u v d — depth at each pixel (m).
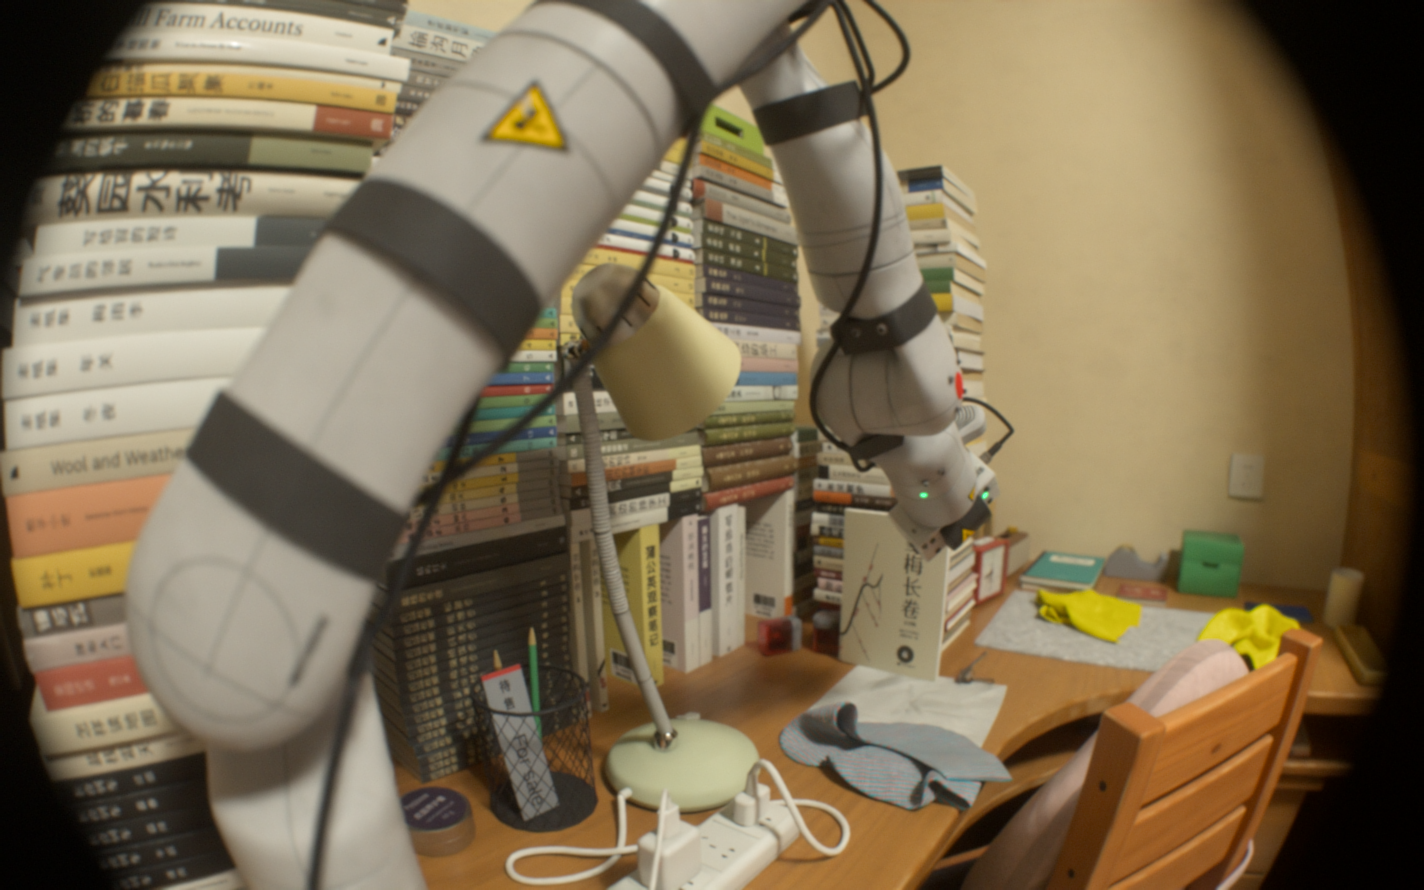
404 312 0.177
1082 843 0.386
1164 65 0.920
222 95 0.218
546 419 0.654
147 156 0.198
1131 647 0.780
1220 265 0.951
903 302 0.372
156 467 0.232
